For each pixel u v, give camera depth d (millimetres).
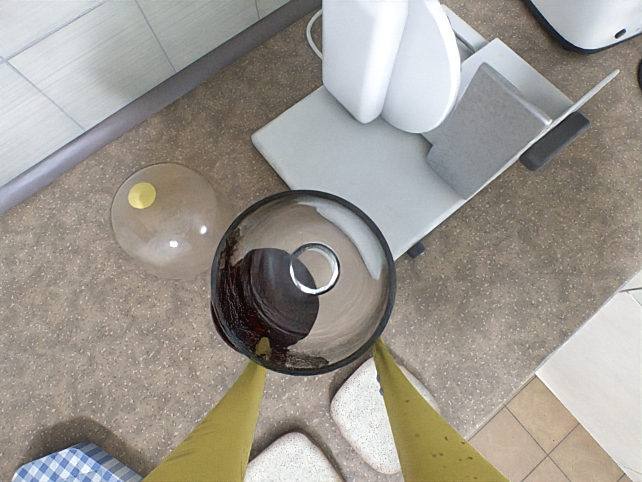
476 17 525
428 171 428
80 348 413
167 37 436
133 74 445
